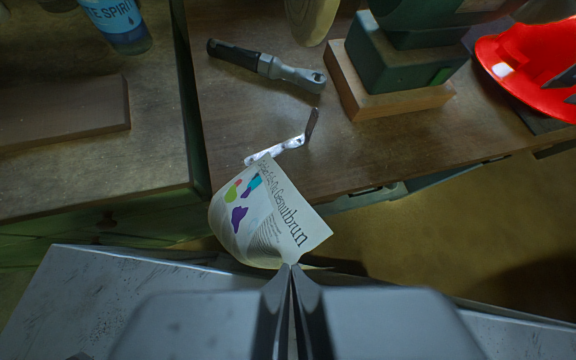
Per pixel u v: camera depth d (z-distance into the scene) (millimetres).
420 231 1266
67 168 325
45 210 301
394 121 400
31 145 324
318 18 206
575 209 1437
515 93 399
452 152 387
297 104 391
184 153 354
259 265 211
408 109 401
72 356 206
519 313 442
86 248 259
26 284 736
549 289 1216
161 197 411
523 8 345
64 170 323
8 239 406
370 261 1172
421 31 288
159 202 433
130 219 488
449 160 380
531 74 395
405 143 384
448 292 1153
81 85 359
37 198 305
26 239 431
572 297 1212
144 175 333
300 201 158
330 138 371
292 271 108
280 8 491
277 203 179
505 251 1274
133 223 523
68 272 240
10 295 685
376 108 365
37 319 222
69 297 231
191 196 450
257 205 209
